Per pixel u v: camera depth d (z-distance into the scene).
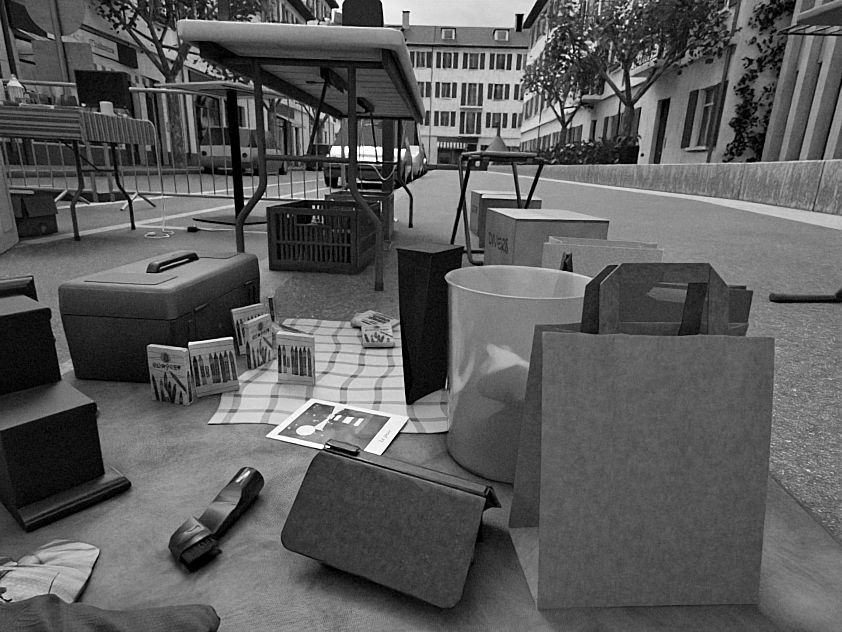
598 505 0.499
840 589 0.551
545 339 0.490
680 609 0.515
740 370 0.496
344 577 0.535
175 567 0.543
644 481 0.501
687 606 0.519
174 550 0.550
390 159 3.761
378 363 1.100
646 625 0.494
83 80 3.506
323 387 0.974
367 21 1.484
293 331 1.180
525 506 0.579
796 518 0.657
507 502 0.661
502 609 0.504
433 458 0.753
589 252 0.992
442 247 0.879
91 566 0.537
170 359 0.876
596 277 0.504
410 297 0.867
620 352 0.491
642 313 0.765
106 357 0.961
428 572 0.497
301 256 2.008
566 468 0.494
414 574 0.499
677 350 0.492
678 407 0.496
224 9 1.564
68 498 0.617
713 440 0.502
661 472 0.501
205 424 0.831
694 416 0.499
